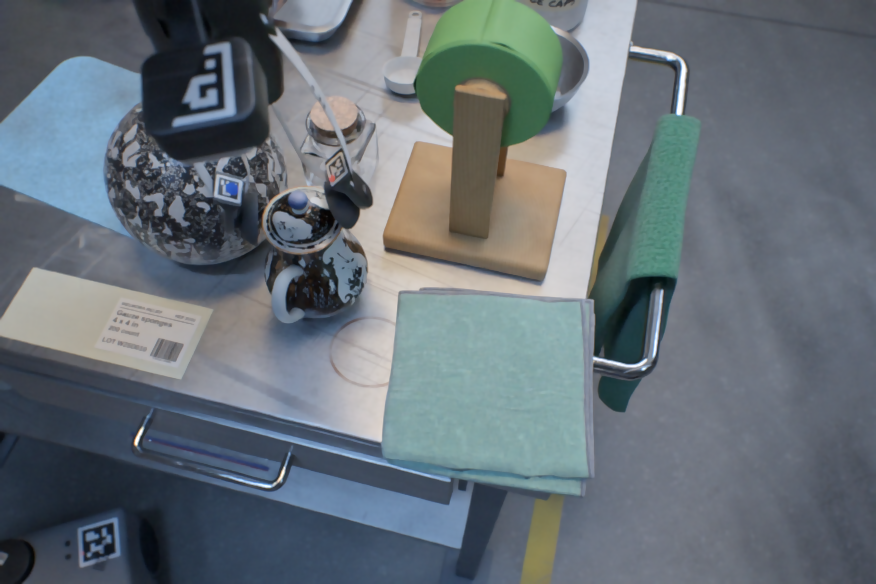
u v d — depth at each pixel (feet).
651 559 4.081
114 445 3.589
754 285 4.971
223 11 1.149
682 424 4.475
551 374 1.896
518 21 1.576
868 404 4.546
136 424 2.293
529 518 4.189
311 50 2.550
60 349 1.967
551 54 1.616
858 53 6.093
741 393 4.578
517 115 1.684
